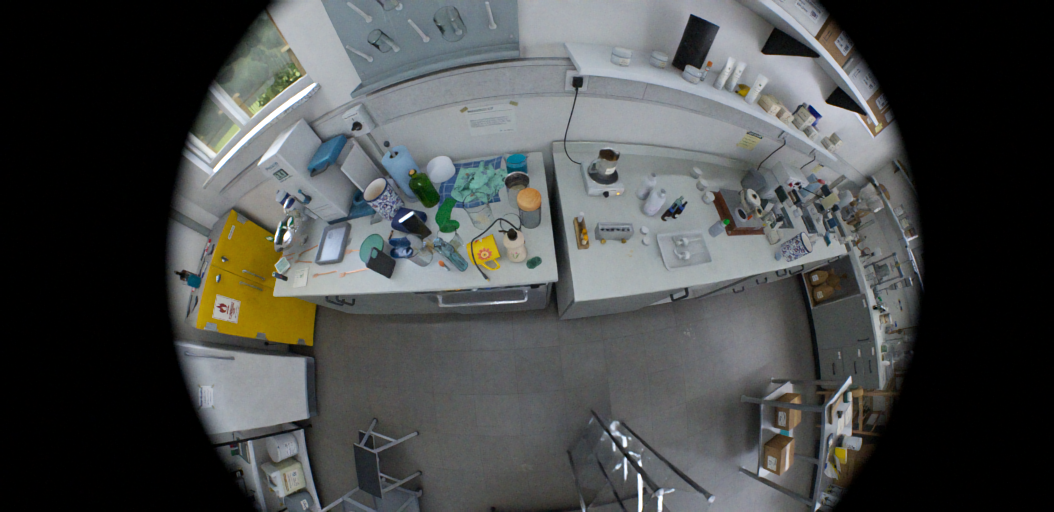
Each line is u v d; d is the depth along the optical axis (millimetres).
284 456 652
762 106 467
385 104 571
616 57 411
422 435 1223
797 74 372
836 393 522
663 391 1383
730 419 1241
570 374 1446
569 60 551
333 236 808
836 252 861
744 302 1629
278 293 687
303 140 475
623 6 371
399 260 774
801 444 965
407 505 854
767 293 1659
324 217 767
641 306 1309
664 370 1443
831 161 729
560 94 678
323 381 1273
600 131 903
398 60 447
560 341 1530
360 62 395
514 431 1286
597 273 770
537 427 1301
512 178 796
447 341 1505
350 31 282
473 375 1425
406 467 1096
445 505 993
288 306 1125
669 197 907
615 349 1510
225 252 538
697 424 1259
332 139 573
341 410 1202
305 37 218
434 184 910
